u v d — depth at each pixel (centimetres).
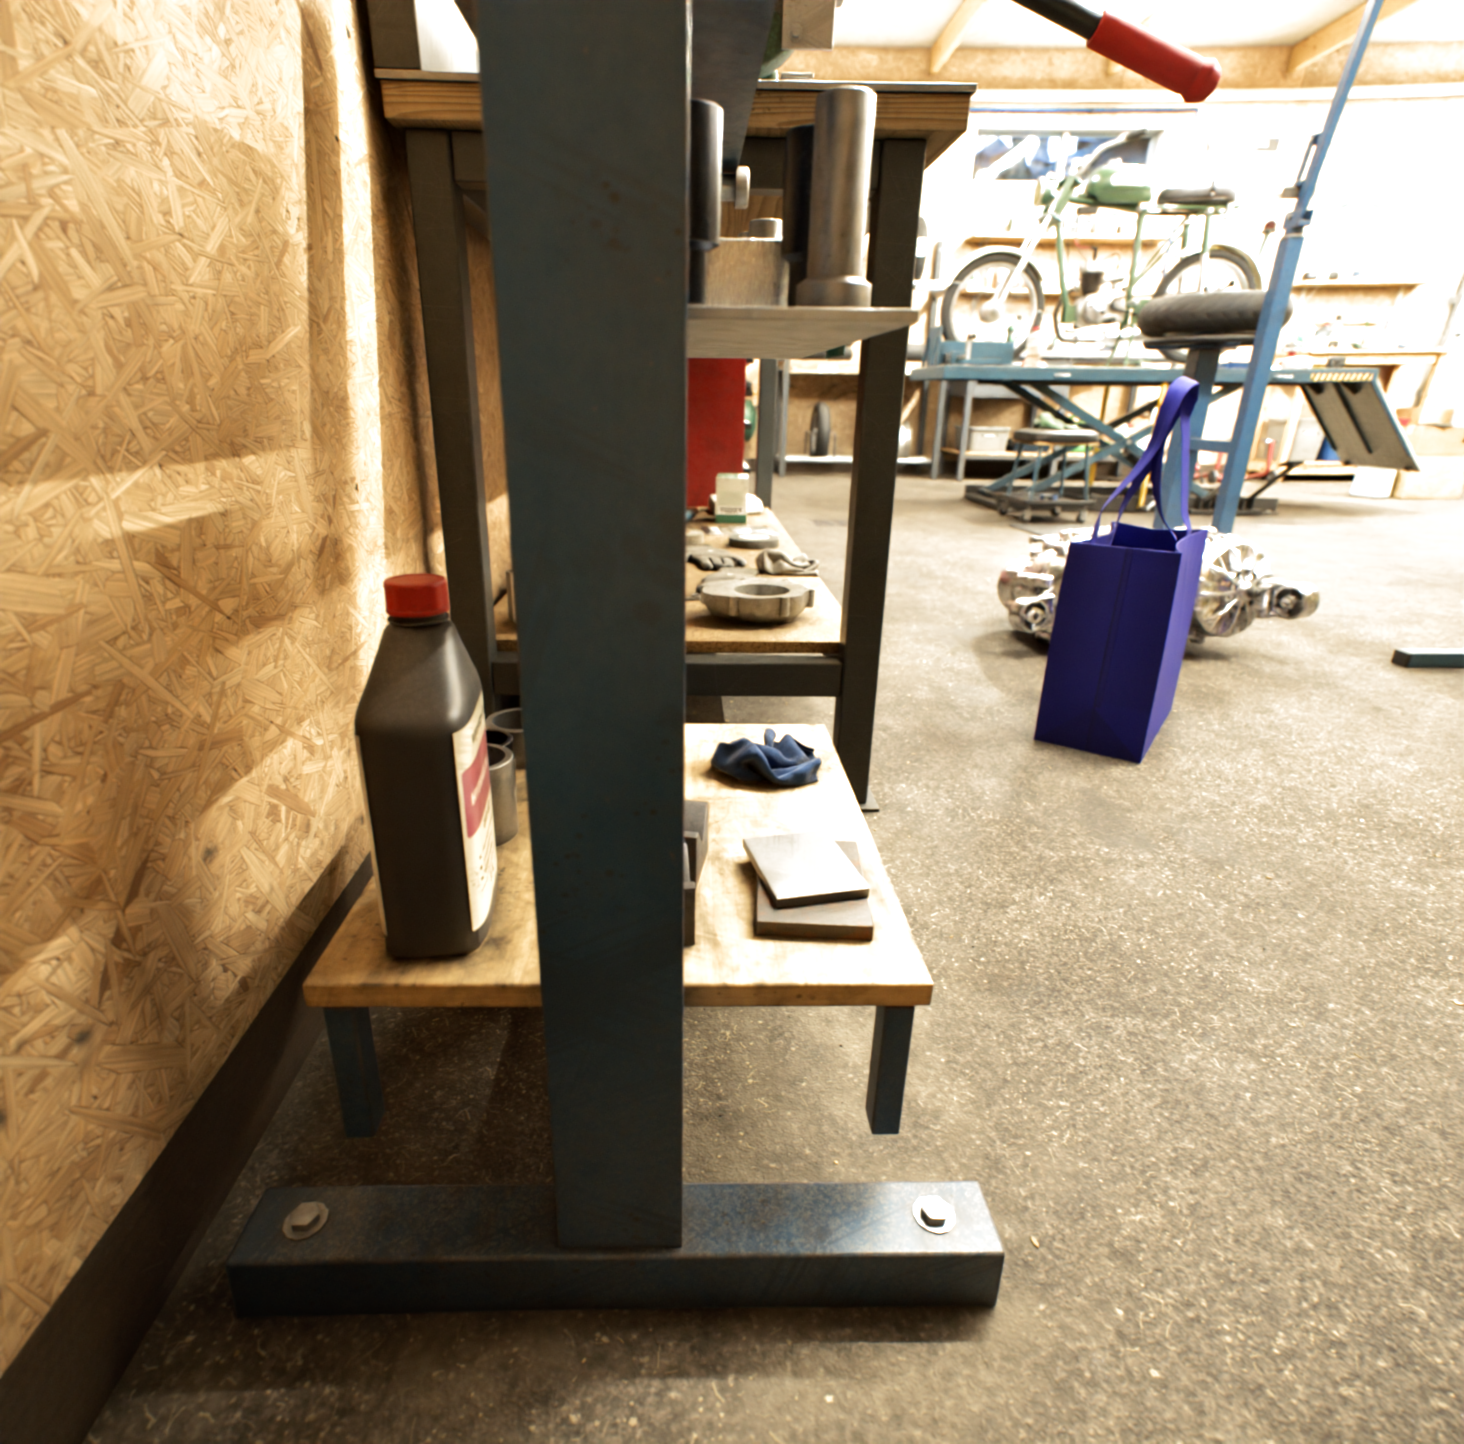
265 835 68.9
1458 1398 53.1
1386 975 90.5
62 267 46.7
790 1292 55.9
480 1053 77.8
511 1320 55.6
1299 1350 55.1
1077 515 413.9
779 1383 52.3
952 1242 55.7
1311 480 656.8
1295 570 306.8
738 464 274.0
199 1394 51.7
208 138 60.8
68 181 47.3
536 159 33.3
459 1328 55.1
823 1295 56.0
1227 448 289.0
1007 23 538.0
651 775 42.9
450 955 55.6
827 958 56.5
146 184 53.9
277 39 71.2
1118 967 90.9
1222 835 118.9
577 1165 52.3
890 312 40.1
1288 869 110.5
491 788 67.8
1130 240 605.4
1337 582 287.0
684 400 36.6
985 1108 72.6
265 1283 54.5
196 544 59.0
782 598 126.2
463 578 112.2
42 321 45.2
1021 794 130.4
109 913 50.3
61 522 46.3
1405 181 609.0
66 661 46.7
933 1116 71.7
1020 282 624.9
